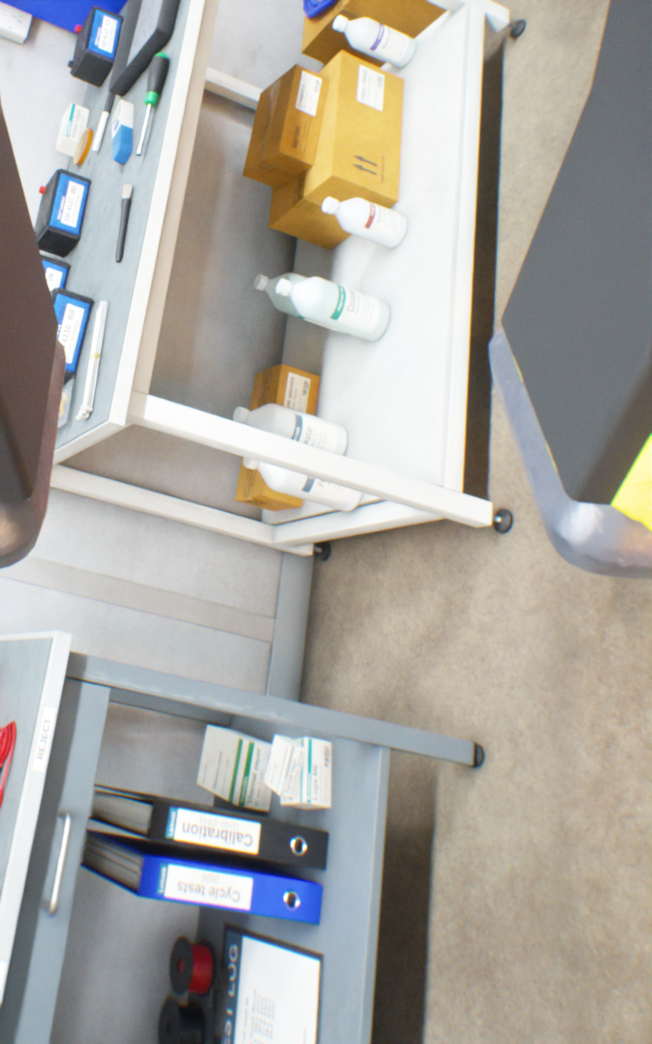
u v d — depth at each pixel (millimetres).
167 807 1543
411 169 2123
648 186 58
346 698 2026
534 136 2031
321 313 1980
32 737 1360
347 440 2023
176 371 2321
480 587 1771
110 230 1811
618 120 62
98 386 1579
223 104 2621
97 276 1795
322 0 2534
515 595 1688
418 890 1683
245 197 2554
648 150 58
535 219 1946
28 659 1476
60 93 2437
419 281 1962
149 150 1736
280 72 2731
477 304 2032
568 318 67
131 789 1990
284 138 2159
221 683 2129
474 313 2032
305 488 1879
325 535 2032
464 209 1940
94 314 1734
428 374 1838
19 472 66
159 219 1628
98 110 2236
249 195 2560
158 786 2012
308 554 2231
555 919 1424
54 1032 1806
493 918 1523
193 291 2406
